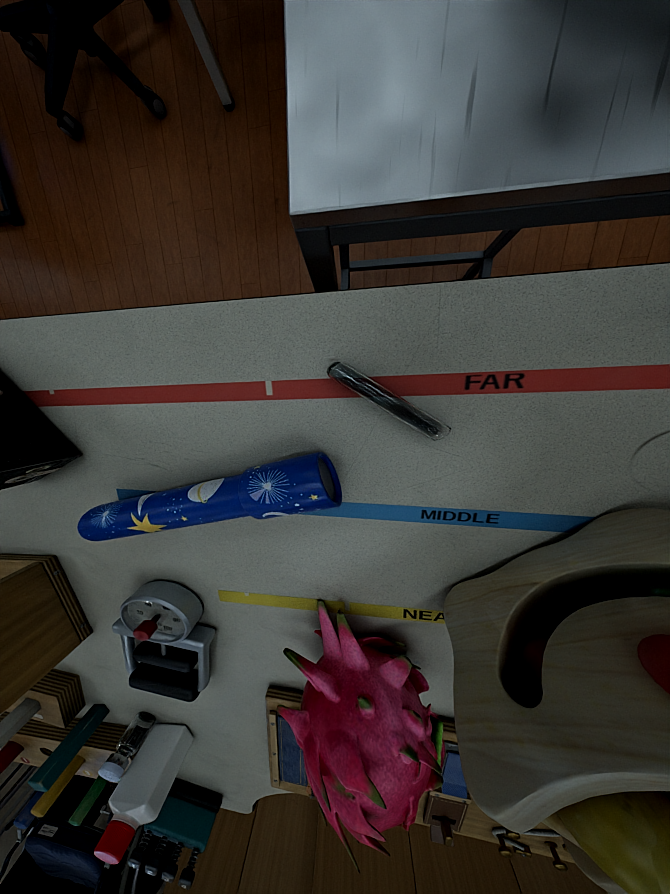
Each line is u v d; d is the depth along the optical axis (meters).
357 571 0.202
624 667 0.103
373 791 0.127
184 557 0.227
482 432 0.158
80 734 0.287
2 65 0.779
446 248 0.733
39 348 0.191
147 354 0.179
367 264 0.663
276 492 0.137
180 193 0.800
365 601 0.209
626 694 0.097
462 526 0.178
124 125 0.773
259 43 0.674
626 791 0.087
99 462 0.212
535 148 0.133
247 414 0.180
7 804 1.498
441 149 0.138
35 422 0.196
